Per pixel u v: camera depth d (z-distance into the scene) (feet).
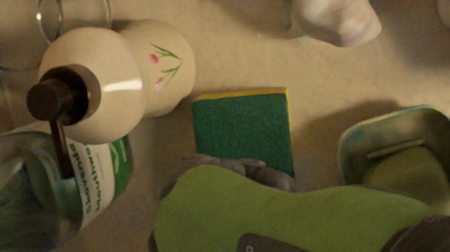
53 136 0.844
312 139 1.334
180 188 0.657
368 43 1.261
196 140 1.276
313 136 1.332
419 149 1.199
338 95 1.300
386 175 1.178
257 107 1.235
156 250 0.687
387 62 1.261
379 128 1.273
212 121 1.257
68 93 0.843
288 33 1.261
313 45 1.286
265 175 0.820
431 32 1.228
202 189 0.637
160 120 1.399
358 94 1.290
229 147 1.266
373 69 1.271
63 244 1.534
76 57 0.936
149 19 1.293
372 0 1.239
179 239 0.646
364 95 1.288
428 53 1.239
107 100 0.940
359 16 1.093
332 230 0.539
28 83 1.449
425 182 1.147
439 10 1.188
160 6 1.337
